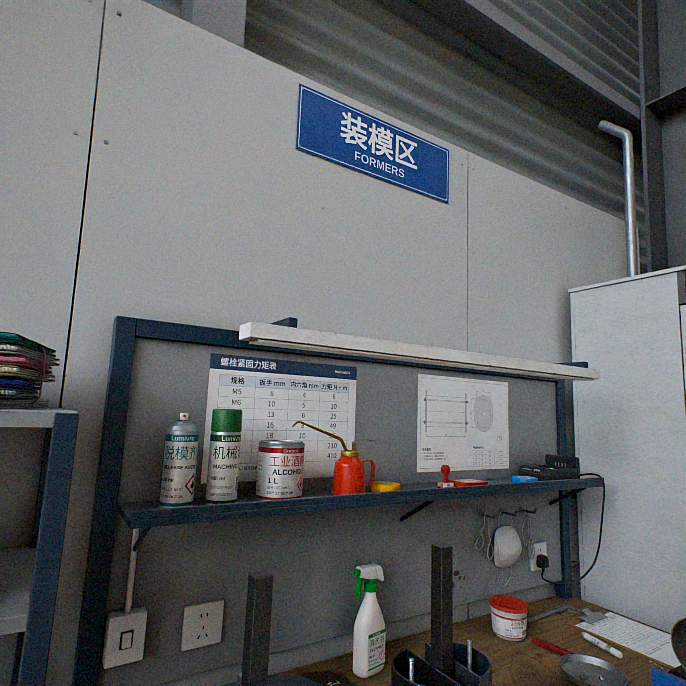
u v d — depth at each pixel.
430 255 1.601
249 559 1.129
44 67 1.036
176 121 1.178
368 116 1.507
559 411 1.814
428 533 1.428
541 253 1.937
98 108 1.085
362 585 1.288
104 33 1.109
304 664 1.220
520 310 1.830
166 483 0.954
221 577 1.090
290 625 1.168
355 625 1.190
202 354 1.115
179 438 0.964
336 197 1.416
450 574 0.760
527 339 1.835
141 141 1.128
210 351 1.126
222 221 1.216
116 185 1.089
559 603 1.682
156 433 1.045
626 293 1.760
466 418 1.561
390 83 1.892
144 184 1.122
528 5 2.425
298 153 1.359
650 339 1.675
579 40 2.644
